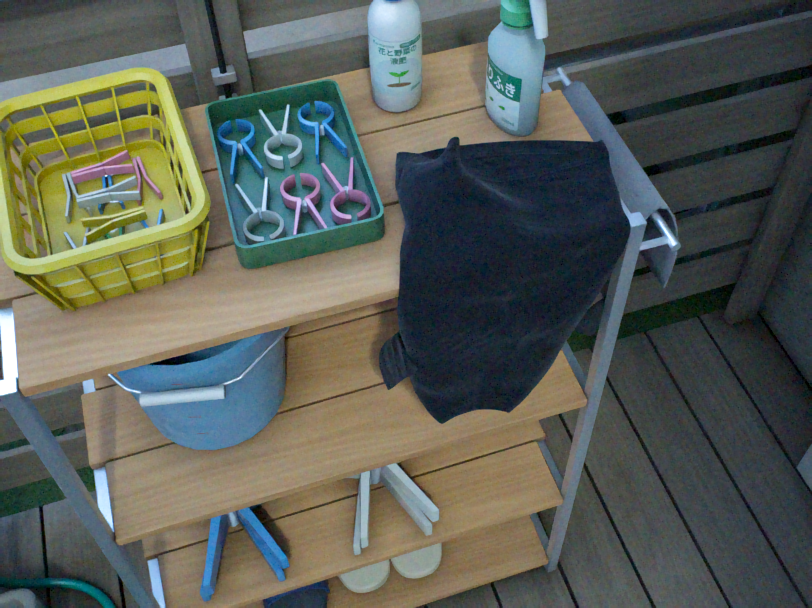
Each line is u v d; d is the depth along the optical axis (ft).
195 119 3.408
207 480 3.680
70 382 2.757
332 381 3.950
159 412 3.510
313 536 4.494
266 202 3.057
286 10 3.533
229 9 3.356
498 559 5.168
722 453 5.733
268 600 4.885
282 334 3.330
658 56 4.328
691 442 5.784
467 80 3.510
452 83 3.501
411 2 3.124
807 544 5.365
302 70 3.763
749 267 5.873
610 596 5.207
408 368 3.136
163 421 3.583
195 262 2.971
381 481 4.647
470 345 3.152
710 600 5.181
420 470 4.696
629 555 5.368
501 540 5.235
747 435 5.805
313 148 3.281
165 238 2.697
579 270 3.103
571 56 4.491
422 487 4.639
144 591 3.912
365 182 3.169
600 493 5.591
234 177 3.169
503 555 5.182
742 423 5.857
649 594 5.214
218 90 3.602
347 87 3.500
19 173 3.050
